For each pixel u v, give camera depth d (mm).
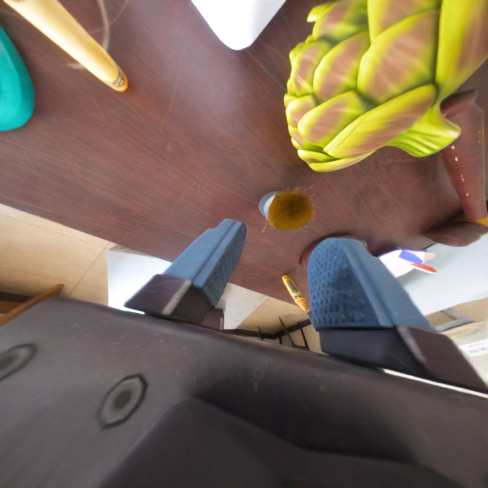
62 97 90
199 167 125
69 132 100
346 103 59
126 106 96
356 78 57
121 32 79
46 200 125
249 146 121
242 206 155
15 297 1038
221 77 94
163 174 125
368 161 144
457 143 125
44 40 77
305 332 2137
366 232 210
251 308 591
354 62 54
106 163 114
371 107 58
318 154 92
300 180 146
